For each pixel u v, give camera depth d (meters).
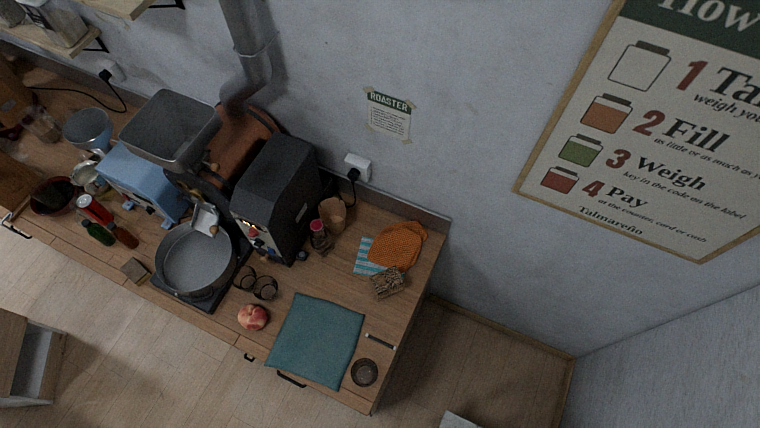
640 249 1.203
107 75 1.686
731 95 0.723
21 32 1.500
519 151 1.093
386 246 1.594
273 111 1.461
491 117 1.038
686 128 0.815
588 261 1.372
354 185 1.621
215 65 1.381
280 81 1.298
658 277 1.274
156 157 1.069
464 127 1.110
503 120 1.029
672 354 1.355
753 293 1.104
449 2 0.831
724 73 0.698
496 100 0.987
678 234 1.068
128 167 1.480
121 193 1.615
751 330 1.058
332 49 1.085
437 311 2.335
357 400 1.357
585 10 0.728
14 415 2.073
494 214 1.388
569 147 0.993
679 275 1.220
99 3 1.021
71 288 2.386
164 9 1.250
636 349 1.595
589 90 0.844
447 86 1.018
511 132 1.050
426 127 1.178
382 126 1.259
